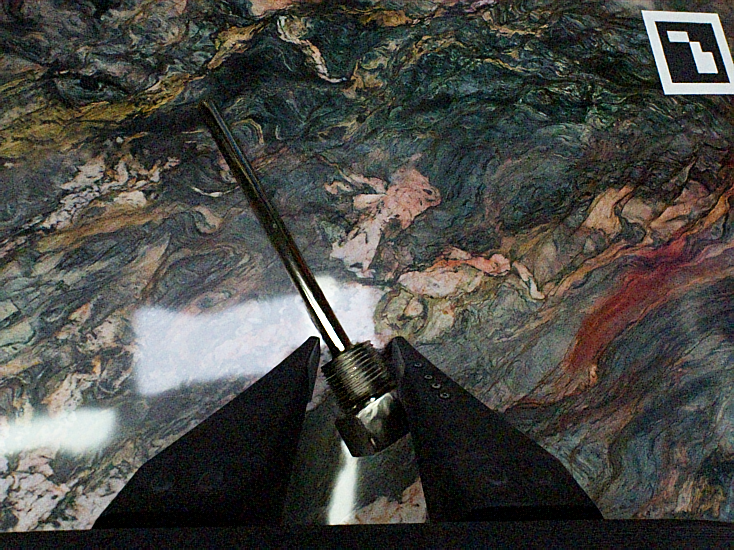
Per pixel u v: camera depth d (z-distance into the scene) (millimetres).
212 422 79
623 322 185
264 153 171
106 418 141
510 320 175
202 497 58
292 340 158
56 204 153
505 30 207
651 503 170
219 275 158
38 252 148
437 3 203
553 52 209
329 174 174
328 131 178
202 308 154
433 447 77
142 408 144
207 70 174
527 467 64
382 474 154
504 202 186
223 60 176
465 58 199
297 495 147
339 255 168
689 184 208
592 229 192
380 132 183
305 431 152
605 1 223
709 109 220
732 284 200
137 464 140
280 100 177
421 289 171
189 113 169
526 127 197
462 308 173
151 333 149
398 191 178
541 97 202
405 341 145
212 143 168
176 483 60
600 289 186
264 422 80
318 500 148
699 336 190
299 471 149
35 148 155
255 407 87
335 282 165
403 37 195
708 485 176
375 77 188
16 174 152
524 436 76
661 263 195
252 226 164
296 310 160
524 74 203
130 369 146
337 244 169
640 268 192
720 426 183
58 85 162
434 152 185
